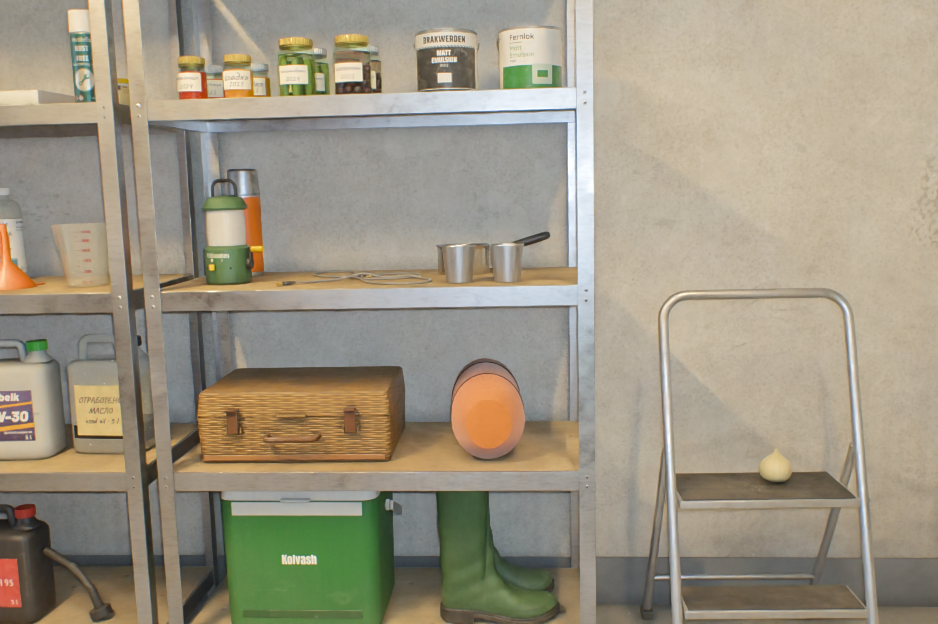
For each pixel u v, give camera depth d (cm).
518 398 209.6
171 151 245.2
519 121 234.8
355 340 249.2
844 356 241.0
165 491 209.0
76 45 205.2
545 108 191.6
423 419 251.1
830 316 239.7
